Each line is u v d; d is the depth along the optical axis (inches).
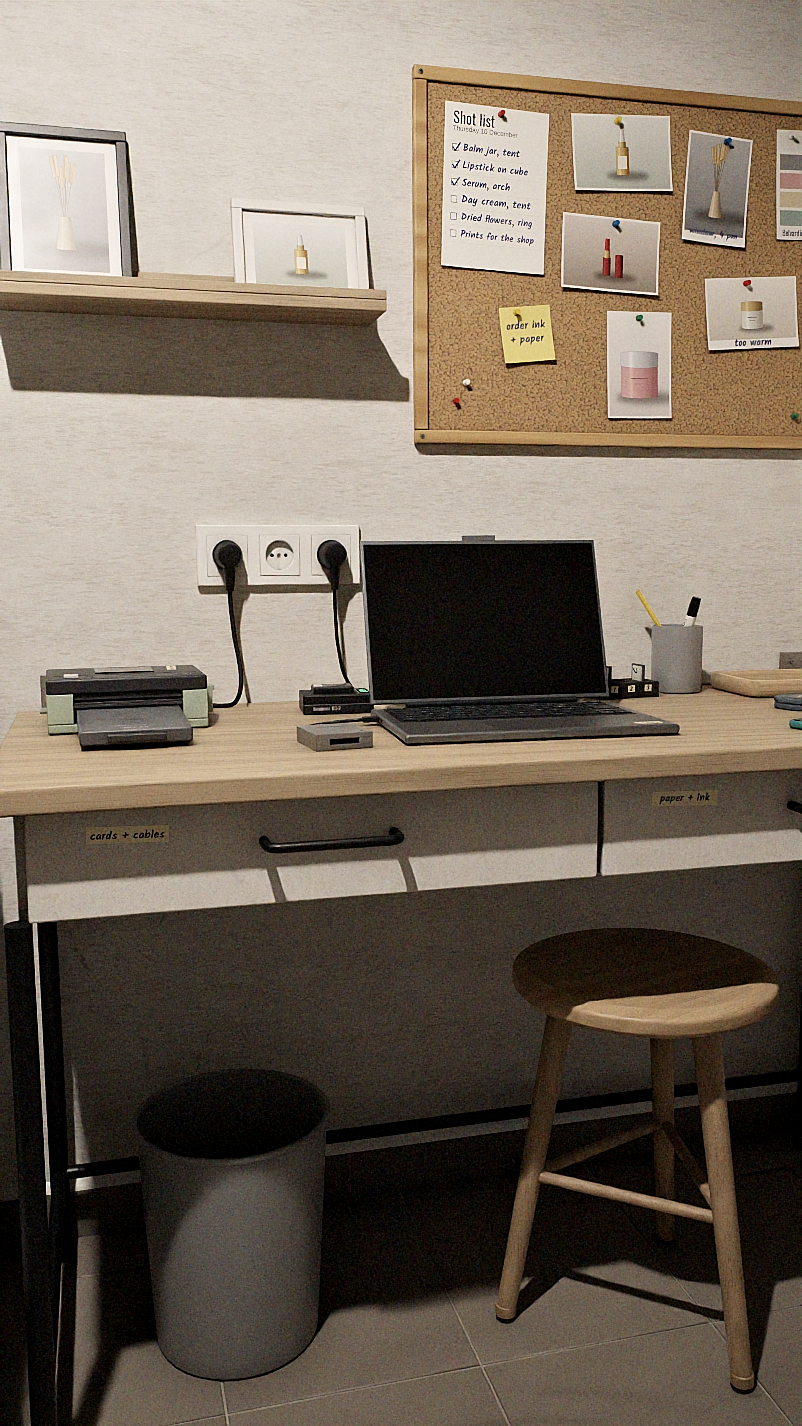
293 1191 52.82
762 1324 56.99
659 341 65.94
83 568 60.22
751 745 47.65
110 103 57.57
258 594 62.67
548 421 64.97
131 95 57.76
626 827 47.36
